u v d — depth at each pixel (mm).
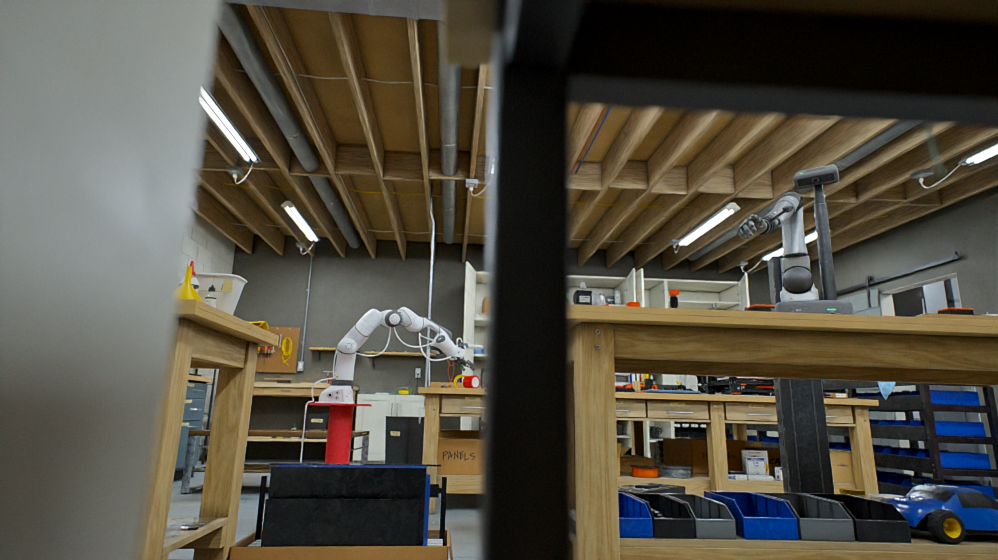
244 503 3899
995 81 336
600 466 1460
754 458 4084
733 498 1806
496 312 278
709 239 6826
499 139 298
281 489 1588
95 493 193
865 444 3918
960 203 5684
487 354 283
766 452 4140
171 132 232
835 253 7442
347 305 7816
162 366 232
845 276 7240
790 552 1540
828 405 3959
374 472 1615
